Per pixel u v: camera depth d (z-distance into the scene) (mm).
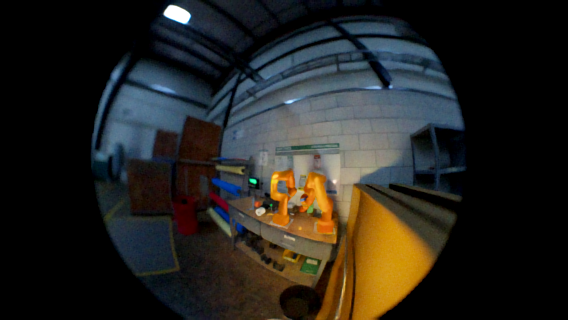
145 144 2100
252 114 2095
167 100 2827
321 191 613
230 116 2756
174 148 2936
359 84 922
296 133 1433
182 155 1756
